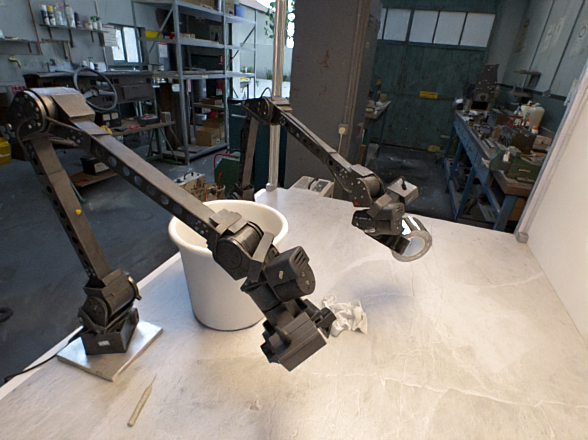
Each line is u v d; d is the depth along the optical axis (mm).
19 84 4084
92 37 4922
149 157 4180
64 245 2446
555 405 756
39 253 2330
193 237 925
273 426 664
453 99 5658
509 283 1190
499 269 1271
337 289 1080
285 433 653
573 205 1171
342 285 1101
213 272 764
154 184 497
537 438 683
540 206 1431
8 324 1740
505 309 1056
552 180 1373
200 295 822
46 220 2754
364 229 829
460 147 3898
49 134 598
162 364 772
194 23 6671
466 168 4637
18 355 1577
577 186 1172
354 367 809
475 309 1044
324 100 2348
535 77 3811
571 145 1278
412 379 791
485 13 5059
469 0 5049
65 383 709
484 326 977
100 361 747
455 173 4369
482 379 806
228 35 6519
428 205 3747
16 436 606
